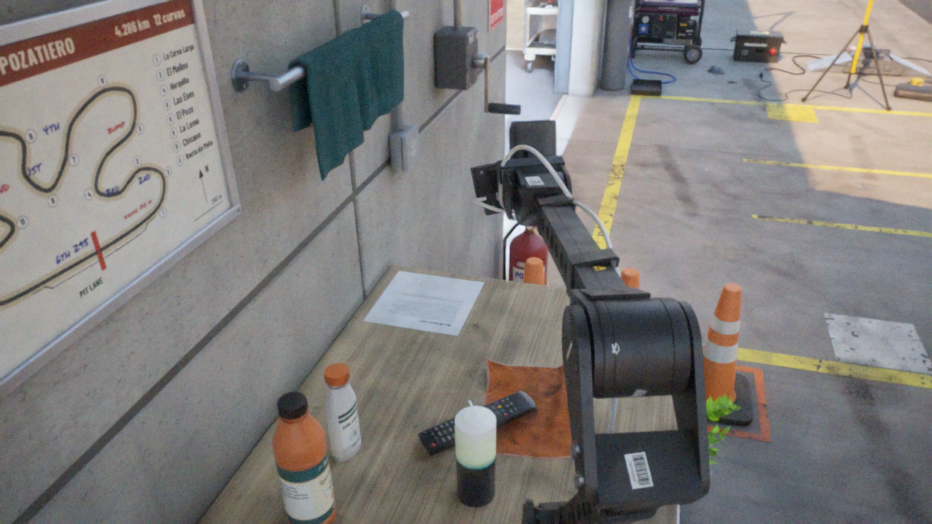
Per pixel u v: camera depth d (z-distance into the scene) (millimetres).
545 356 1332
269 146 1068
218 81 927
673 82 6083
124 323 813
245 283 1052
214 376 1004
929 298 3070
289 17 1077
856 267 3309
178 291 901
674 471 459
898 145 4699
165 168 838
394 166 1560
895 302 3045
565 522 696
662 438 469
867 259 3373
